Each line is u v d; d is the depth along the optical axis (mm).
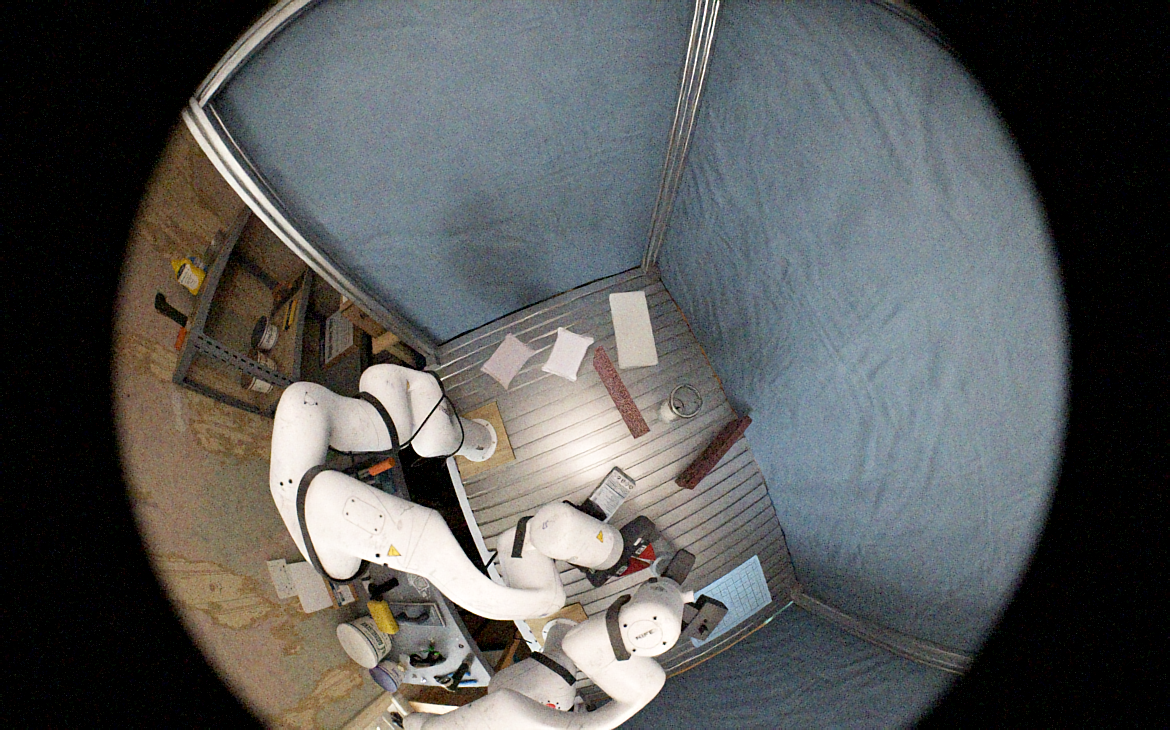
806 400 480
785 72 185
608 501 630
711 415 791
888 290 229
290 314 703
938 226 112
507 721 124
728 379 773
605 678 184
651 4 179
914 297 187
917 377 210
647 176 589
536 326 892
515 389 832
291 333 682
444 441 482
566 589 633
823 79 143
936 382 175
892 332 242
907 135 89
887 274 222
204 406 282
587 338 849
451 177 404
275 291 678
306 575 466
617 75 320
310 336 1065
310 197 254
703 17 183
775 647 422
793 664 315
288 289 744
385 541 192
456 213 483
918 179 110
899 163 125
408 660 519
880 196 180
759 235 446
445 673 533
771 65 194
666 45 265
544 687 272
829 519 450
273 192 181
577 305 908
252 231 488
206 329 318
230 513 272
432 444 463
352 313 818
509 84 284
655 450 762
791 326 464
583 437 787
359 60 121
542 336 880
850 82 110
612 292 924
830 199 264
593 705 176
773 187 357
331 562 157
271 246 630
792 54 149
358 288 459
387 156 295
